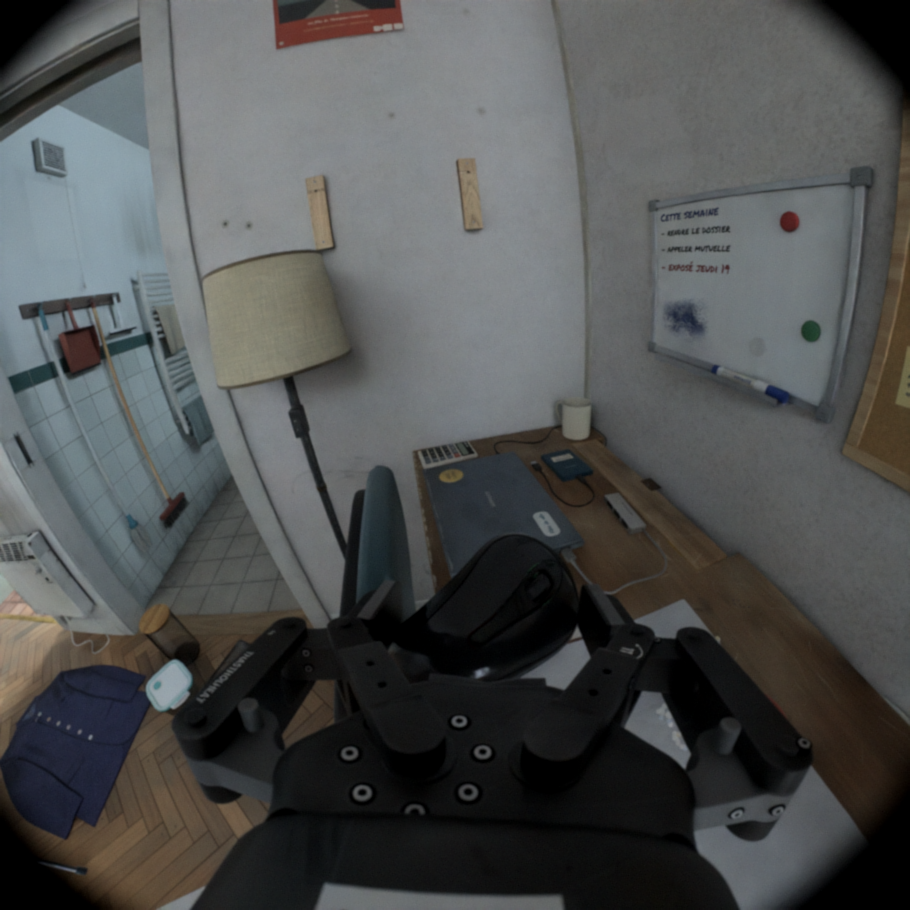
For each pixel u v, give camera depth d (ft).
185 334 2.192
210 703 0.182
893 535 0.625
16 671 2.468
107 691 2.636
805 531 1.042
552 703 0.184
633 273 1.994
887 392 0.613
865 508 0.747
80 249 3.248
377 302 2.435
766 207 0.895
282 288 1.504
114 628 3.486
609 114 1.578
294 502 3.066
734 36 0.607
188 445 6.435
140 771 1.925
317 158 1.873
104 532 3.664
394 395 2.782
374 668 0.238
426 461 2.649
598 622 0.347
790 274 0.906
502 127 1.944
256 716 0.190
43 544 2.588
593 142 1.863
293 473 2.935
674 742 0.752
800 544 1.068
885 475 0.639
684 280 1.537
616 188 1.848
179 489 5.871
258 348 1.533
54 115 2.023
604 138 1.737
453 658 0.361
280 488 2.978
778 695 0.742
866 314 0.650
